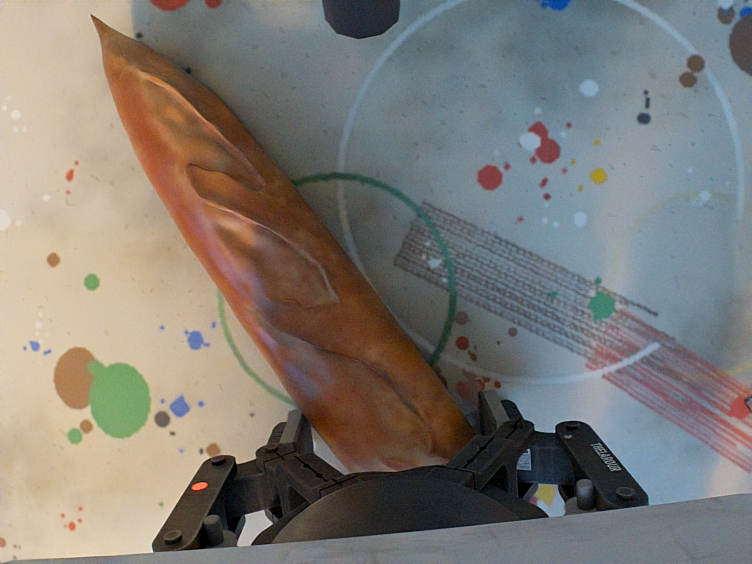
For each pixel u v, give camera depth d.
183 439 0.282
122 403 0.283
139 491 0.284
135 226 0.282
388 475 0.195
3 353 0.289
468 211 0.270
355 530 0.121
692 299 0.262
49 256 0.285
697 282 0.262
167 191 0.249
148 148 0.250
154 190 0.281
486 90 0.268
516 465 0.202
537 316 0.268
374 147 0.273
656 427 0.264
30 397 0.288
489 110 0.268
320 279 0.244
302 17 0.274
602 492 0.169
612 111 0.264
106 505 0.286
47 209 0.286
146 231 0.282
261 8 0.276
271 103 0.276
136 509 0.284
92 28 0.283
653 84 0.262
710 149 0.261
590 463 0.186
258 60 0.276
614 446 0.266
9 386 0.289
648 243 0.264
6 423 0.289
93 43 0.283
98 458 0.285
